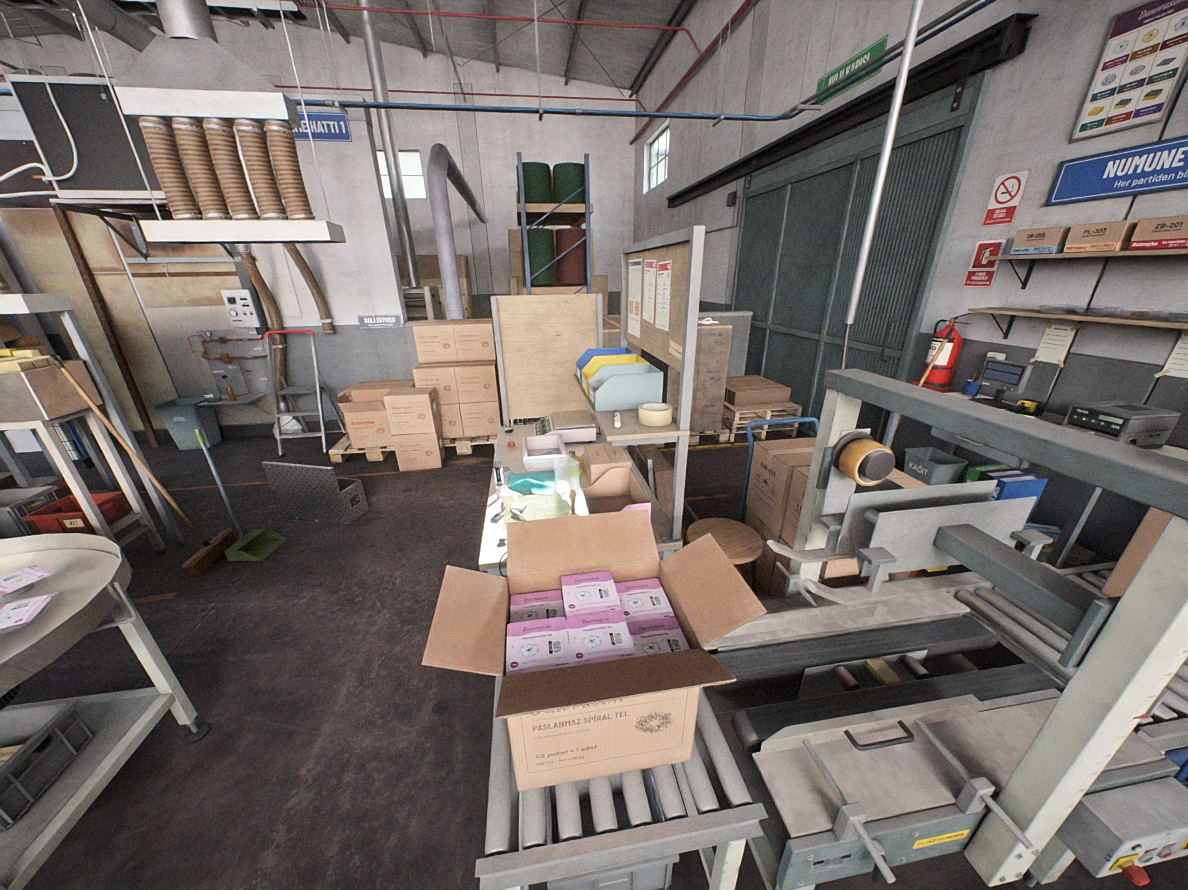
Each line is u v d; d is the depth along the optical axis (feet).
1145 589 2.077
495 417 14.216
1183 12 6.327
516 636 2.955
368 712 5.817
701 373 13.612
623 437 4.164
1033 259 8.375
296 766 5.188
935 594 4.871
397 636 7.039
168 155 7.221
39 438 11.013
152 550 9.405
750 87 17.728
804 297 14.892
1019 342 8.779
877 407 12.126
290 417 15.728
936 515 3.090
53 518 7.847
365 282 14.720
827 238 13.567
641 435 4.185
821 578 5.484
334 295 14.731
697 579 3.268
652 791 4.466
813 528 4.643
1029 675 3.873
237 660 6.648
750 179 17.507
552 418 8.000
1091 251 7.084
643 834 2.838
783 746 3.188
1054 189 7.983
